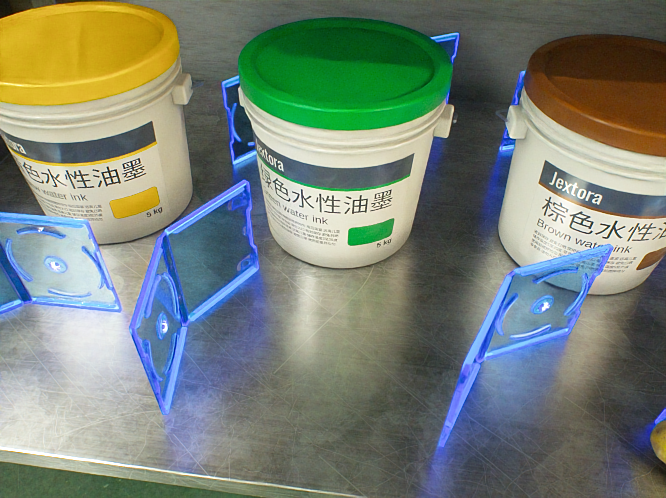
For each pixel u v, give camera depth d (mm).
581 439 443
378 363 494
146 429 443
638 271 537
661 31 793
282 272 576
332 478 416
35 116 475
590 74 499
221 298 547
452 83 887
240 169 711
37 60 500
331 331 519
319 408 460
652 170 435
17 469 617
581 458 431
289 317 531
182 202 634
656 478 421
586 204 484
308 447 434
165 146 565
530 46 831
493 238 621
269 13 847
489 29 822
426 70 499
